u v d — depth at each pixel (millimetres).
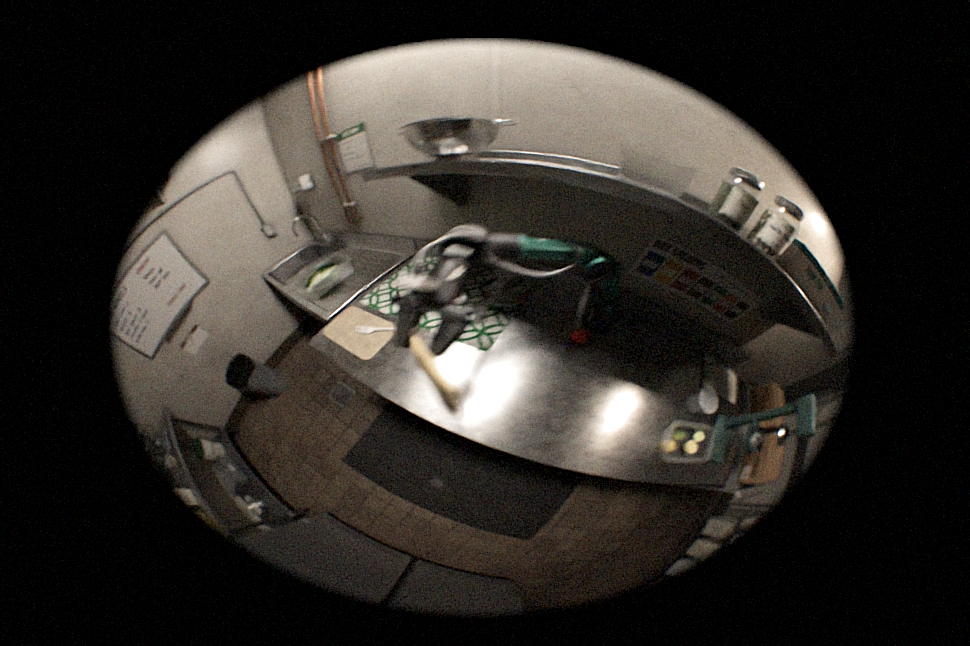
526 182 453
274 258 1021
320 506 634
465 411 496
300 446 972
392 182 592
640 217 393
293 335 1519
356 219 894
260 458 775
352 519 619
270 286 1108
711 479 227
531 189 471
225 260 633
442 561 416
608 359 588
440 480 950
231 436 799
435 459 1052
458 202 578
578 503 788
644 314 675
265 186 550
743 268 284
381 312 708
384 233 937
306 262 1274
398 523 669
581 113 165
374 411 1251
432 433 1172
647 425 436
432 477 961
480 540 604
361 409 1252
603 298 457
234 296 825
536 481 941
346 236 1066
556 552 460
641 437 414
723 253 306
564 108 164
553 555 438
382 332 649
